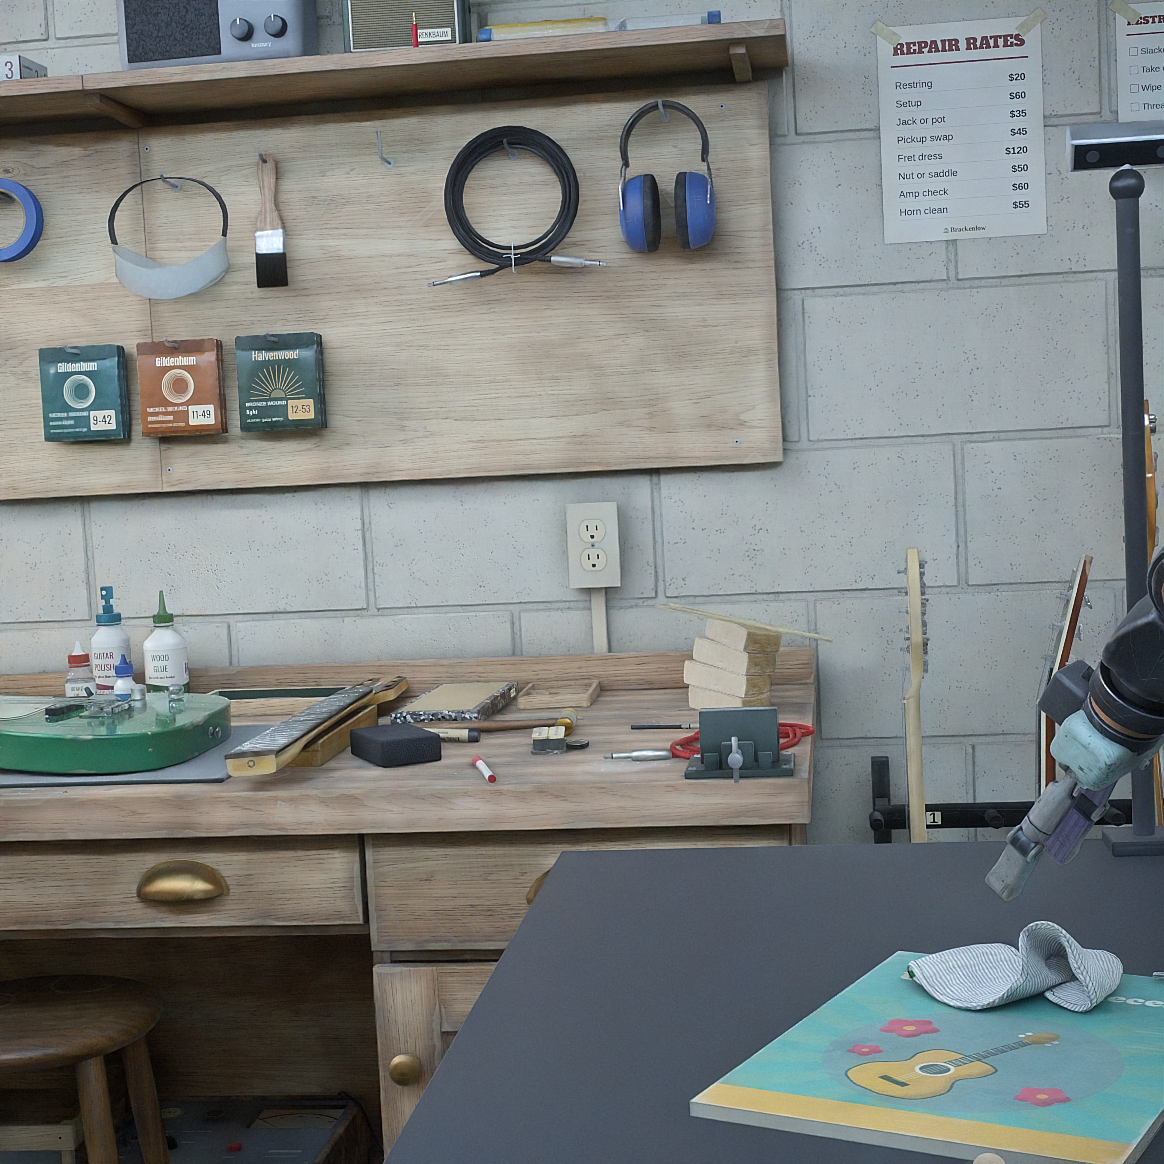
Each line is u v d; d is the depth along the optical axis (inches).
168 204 103.11
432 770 81.14
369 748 83.41
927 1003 45.75
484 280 101.20
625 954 52.46
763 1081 40.98
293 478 103.57
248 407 101.28
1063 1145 36.62
